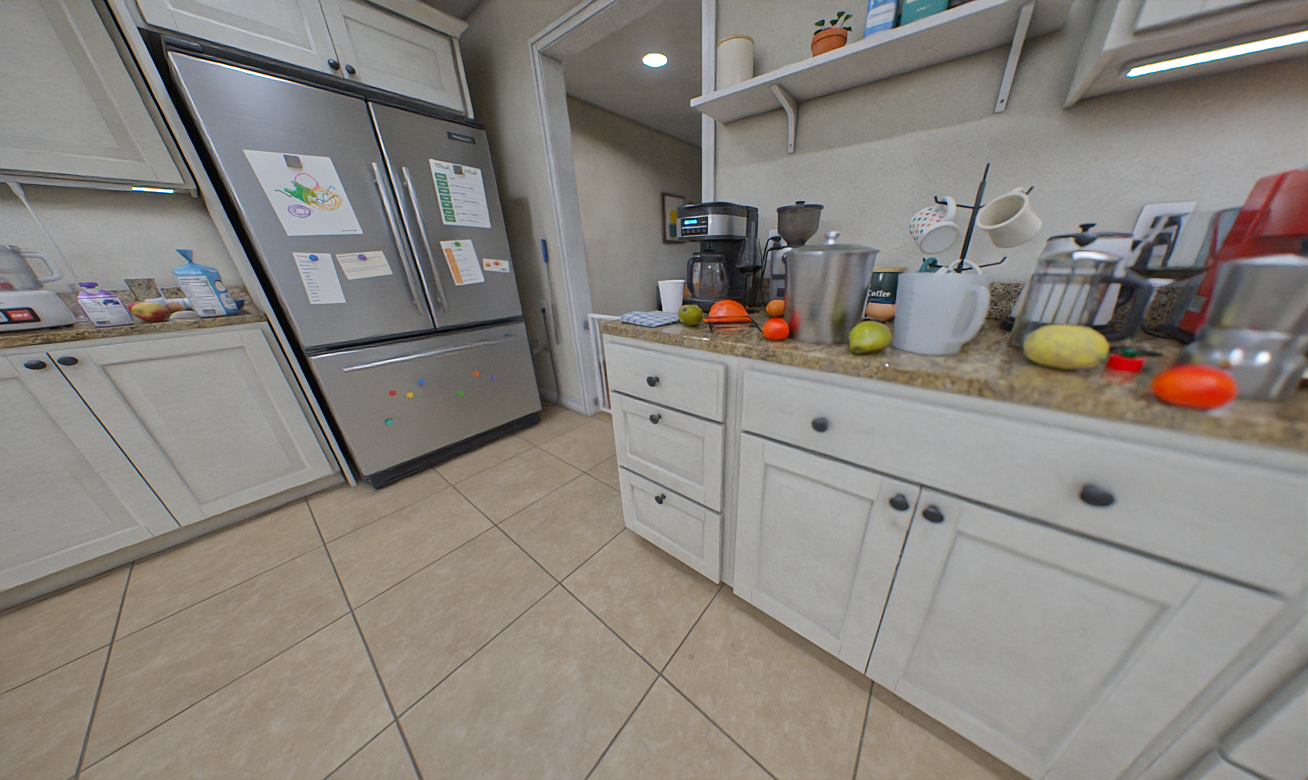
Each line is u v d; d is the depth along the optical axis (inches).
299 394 58.61
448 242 64.32
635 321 38.05
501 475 68.98
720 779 28.32
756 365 28.94
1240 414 15.14
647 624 40.39
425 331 64.47
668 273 165.73
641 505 45.45
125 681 35.93
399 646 38.64
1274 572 15.30
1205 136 26.73
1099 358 19.60
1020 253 34.79
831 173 42.43
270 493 57.84
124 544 47.70
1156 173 28.57
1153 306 30.32
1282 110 24.63
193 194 57.91
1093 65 23.35
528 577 46.70
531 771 28.99
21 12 41.52
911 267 40.57
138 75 48.29
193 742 31.20
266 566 49.29
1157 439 16.70
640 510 46.13
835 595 30.83
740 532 35.50
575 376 92.55
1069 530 19.71
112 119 47.23
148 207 57.24
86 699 34.49
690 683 34.72
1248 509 15.18
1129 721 20.37
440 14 60.79
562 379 97.16
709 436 33.81
